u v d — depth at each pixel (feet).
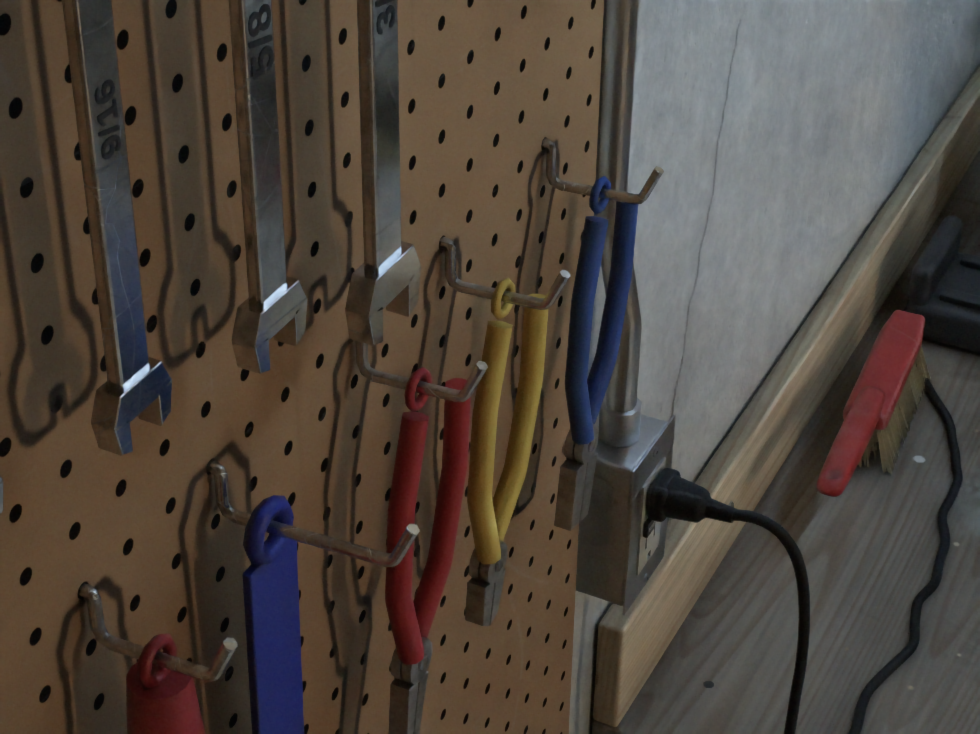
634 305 3.533
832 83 4.792
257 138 1.976
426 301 2.724
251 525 2.265
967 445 5.198
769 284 4.757
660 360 4.098
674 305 4.084
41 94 1.808
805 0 4.371
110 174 1.758
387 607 2.669
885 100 5.376
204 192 2.115
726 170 4.165
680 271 4.058
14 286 1.846
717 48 3.882
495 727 3.507
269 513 2.271
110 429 1.871
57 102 1.833
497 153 2.816
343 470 2.629
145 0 1.915
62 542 2.045
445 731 3.273
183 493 2.250
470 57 2.644
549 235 3.094
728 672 4.466
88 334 1.981
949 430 5.219
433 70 2.551
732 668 4.477
